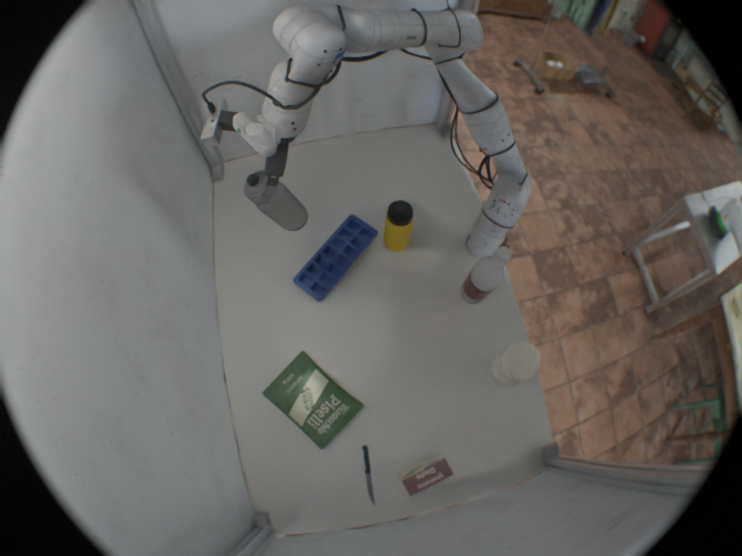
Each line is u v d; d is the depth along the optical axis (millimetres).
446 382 937
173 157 814
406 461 856
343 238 1054
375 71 990
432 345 975
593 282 1861
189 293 822
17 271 245
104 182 474
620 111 2488
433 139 1242
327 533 754
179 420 596
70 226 371
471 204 1142
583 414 1579
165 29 628
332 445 870
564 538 399
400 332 988
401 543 618
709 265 1183
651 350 1696
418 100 1146
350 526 780
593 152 2246
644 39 2966
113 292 475
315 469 843
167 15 596
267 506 793
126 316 507
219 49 767
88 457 290
